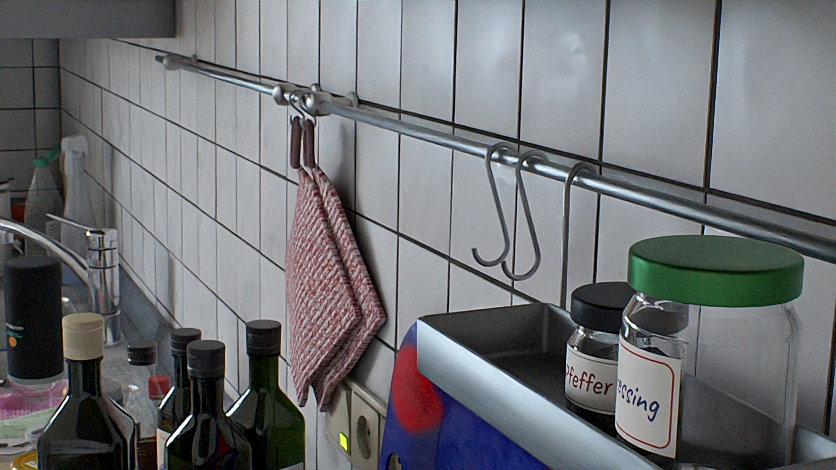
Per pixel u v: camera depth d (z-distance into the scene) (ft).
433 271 3.092
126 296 7.030
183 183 5.706
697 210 1.861
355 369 3.669
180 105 5.672
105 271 6.134
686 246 1.588
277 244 4.349
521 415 1.797
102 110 7.813
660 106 2.138
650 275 1.506
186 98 5.551
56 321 5.171
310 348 3.730
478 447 2.860
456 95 2.907
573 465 1.664
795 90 1.815
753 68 1.902
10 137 9.630
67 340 3.148
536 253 2.399
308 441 4.153
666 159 2.131
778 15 1.839
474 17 2.793
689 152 2.067
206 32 5.128
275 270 4.386
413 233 3.197
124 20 5.572
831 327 1.772
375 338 3.507
